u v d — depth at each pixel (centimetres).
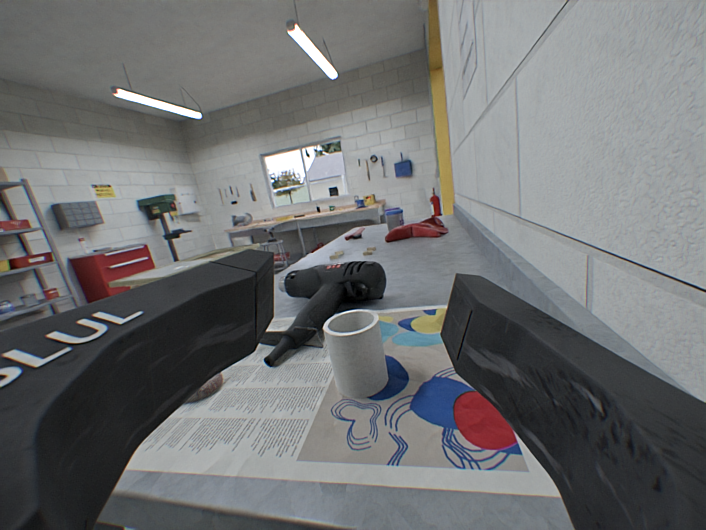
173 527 21.5
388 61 426.9
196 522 20.6
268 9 277.9
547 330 6.7
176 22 274.0
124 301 5.8
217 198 559.3
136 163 448.8
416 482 19.1
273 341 40.8
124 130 436.0
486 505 17.2
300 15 294.8
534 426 6.4
